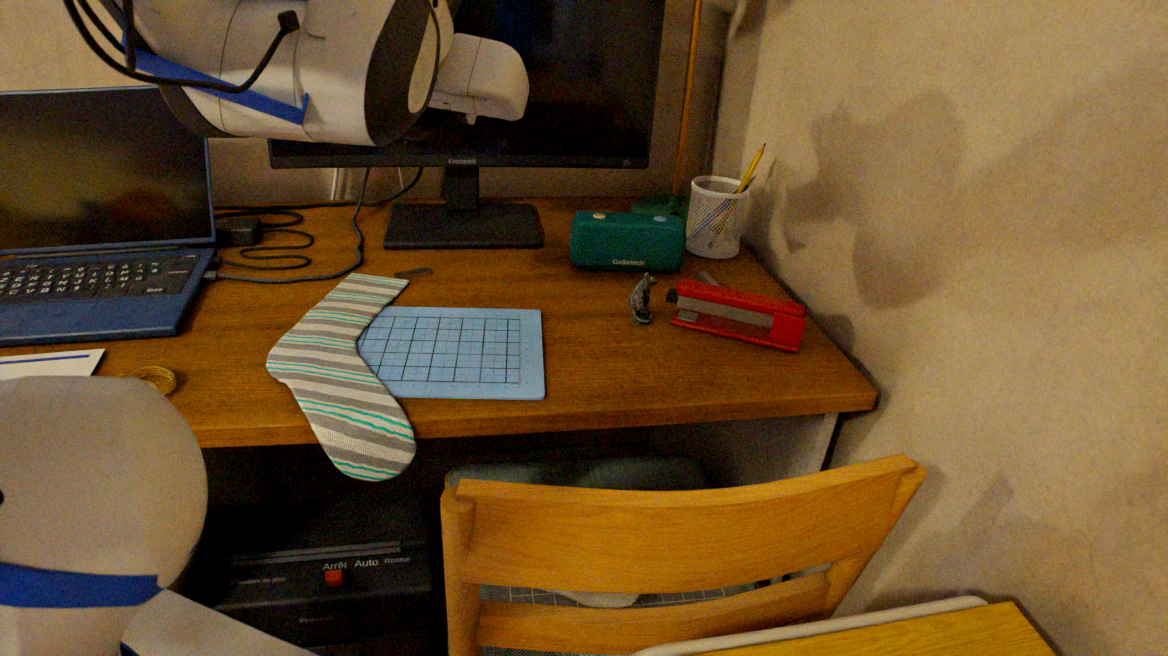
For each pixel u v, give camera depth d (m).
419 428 0.640
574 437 1.480
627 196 1.222
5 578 0.227
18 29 0.928
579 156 0.993
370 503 1.041
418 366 0.703
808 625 0.491
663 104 1.146
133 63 0.296
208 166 0.884
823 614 0.632
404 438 0.632
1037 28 0.499
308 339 0.732
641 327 0.802
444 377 0.689
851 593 0.795
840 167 0.797
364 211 1.079
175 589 0.857
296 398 0.643
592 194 1.210
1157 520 0.422
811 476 0.492
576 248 0.901
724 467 1.063
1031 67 0.508
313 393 0.648
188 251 0.892
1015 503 0.545
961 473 0.611
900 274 0.696
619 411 0.666
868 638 0.463
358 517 1.015
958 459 0.615
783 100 0.924
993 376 0.570
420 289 0.857
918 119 0.651
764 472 0.924
